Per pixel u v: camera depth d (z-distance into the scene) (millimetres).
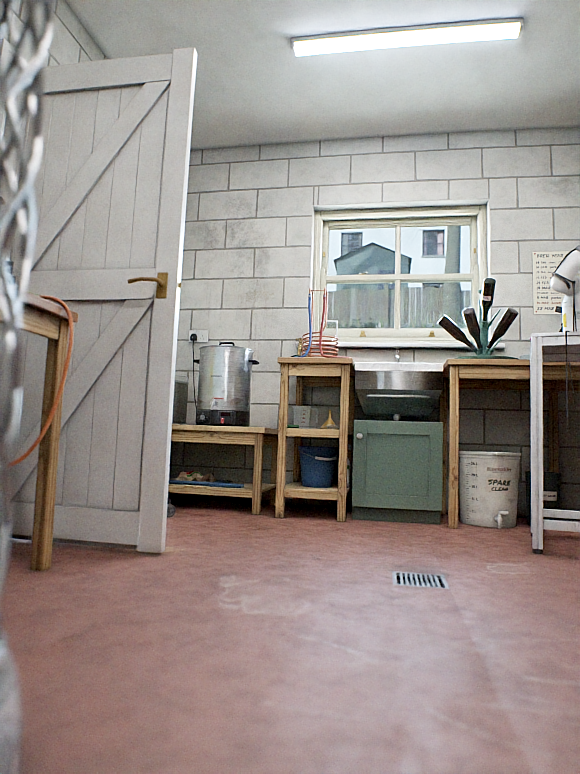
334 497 2785
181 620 1178
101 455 1906
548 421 3179
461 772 647
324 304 3032
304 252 3589
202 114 3396
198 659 971
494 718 785
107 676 881
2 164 624
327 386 3398
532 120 3296
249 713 782
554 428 3100
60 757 644
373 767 655
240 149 3764
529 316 3267
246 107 3308
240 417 3055
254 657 992
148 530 1830
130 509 1867
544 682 912
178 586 1449
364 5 2464
